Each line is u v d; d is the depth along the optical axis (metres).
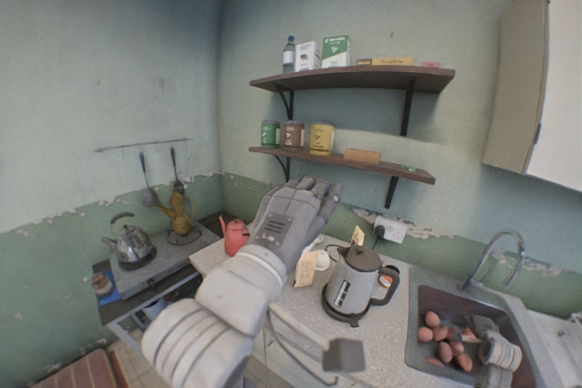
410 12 0.386
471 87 0.371
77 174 0.565
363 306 0.448
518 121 0.228
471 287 0.495
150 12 0.561
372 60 0.459
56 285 0.496
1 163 0.253
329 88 0.694
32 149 0.361
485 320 0.267
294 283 0.581
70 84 0.422
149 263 0.695
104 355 0.623
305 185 0.224
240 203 1.324
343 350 0.086
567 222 0.220
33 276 0.394
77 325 0.574
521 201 0.346
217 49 0.996
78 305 0.595
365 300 0.439
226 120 1.153
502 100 0.287
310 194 0.200
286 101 0.774
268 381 0.784
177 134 0.995
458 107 0.424
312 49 0.551
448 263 0.578
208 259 0.701
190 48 0.845
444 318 0.518
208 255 0.725
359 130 0.682
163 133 0.915
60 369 0.416
